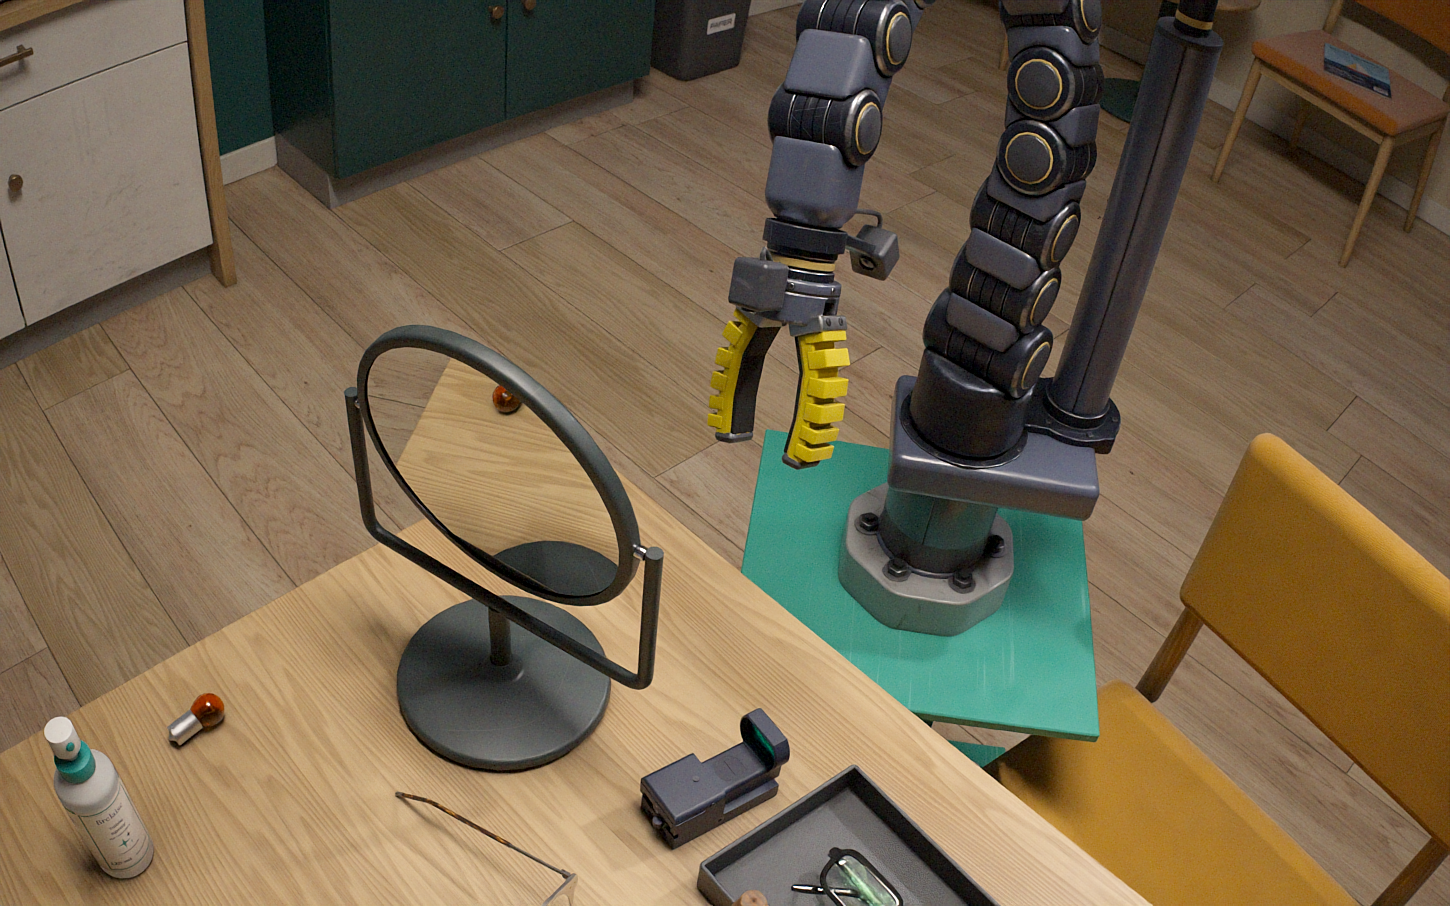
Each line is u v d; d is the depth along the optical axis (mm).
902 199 2896
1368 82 2814
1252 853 1107
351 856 729
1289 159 3425
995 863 774
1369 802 1720
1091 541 2099
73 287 2129
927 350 1000
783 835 774
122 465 1991
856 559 1118
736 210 2776
